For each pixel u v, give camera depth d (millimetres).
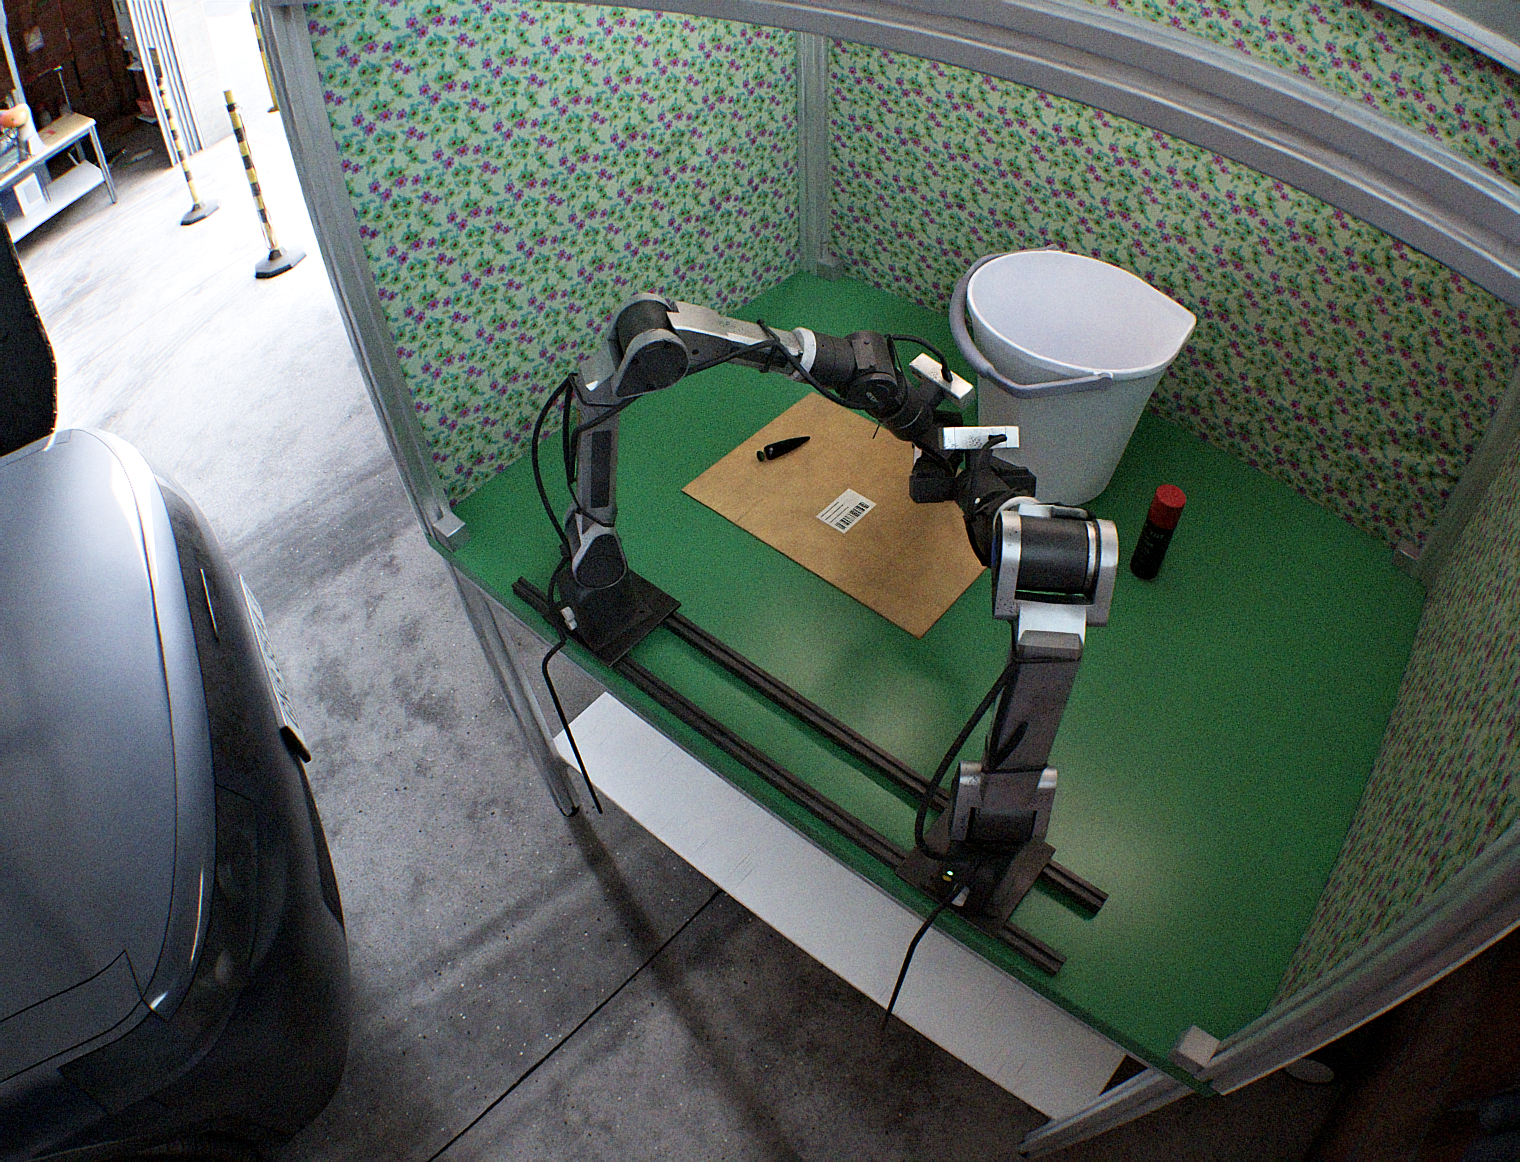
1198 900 942
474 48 953
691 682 1157
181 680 1324
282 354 3284
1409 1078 1208
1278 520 1309
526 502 1367
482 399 1304
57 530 1466
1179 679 1133
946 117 1351
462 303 1180
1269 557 1261
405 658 2318
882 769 1055
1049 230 1374
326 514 2675
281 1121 1241
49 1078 828
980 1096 1605
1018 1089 1406
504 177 1114
